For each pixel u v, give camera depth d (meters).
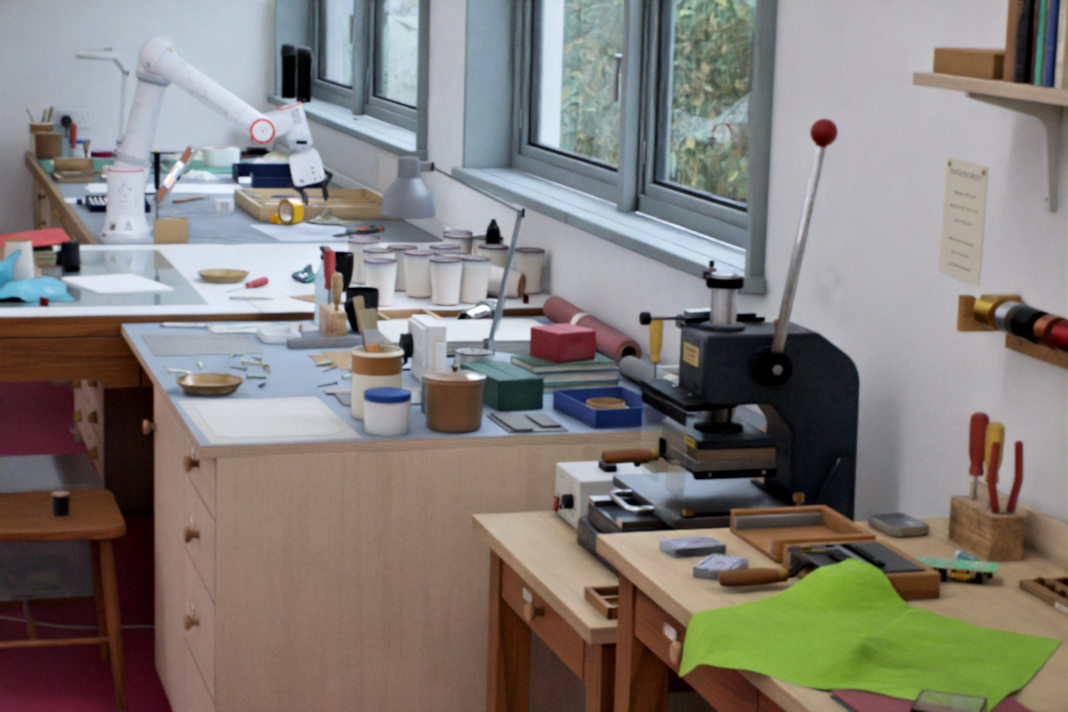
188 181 8.837
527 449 4.428
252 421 4.463
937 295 3.888
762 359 3.870
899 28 4.007
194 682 4.636
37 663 5.573
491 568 4.263
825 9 4.317
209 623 4.397
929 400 3.928
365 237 6.329
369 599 4.390
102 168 9.227
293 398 4.709
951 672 2.876
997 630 3.069
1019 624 3.105
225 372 4.981
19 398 8.828
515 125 6.868
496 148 6.887
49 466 7.688
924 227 3.930
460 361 4.867
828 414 3.969
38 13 9.816
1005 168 3.642
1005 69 3.281
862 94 4.164
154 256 6.654
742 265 4.818
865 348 4.178
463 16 6.972
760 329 3.955
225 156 9.418
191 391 4.714
